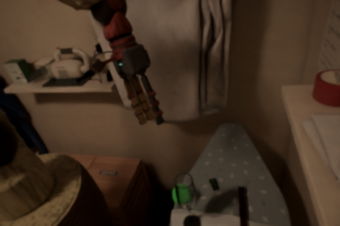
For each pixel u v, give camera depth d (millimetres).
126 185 1239
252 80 1034
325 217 264
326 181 301
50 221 547
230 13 727
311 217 823
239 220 726
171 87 941
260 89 1050
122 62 522
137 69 510
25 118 1494
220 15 720
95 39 1059
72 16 1050
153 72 911
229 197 801
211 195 818
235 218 734
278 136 1181
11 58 1284
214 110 984
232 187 833
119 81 953
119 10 487
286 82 1003
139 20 801
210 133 1274
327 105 428
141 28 814
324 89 419
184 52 844
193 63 837
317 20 785
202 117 1221
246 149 977
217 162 941
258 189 810
